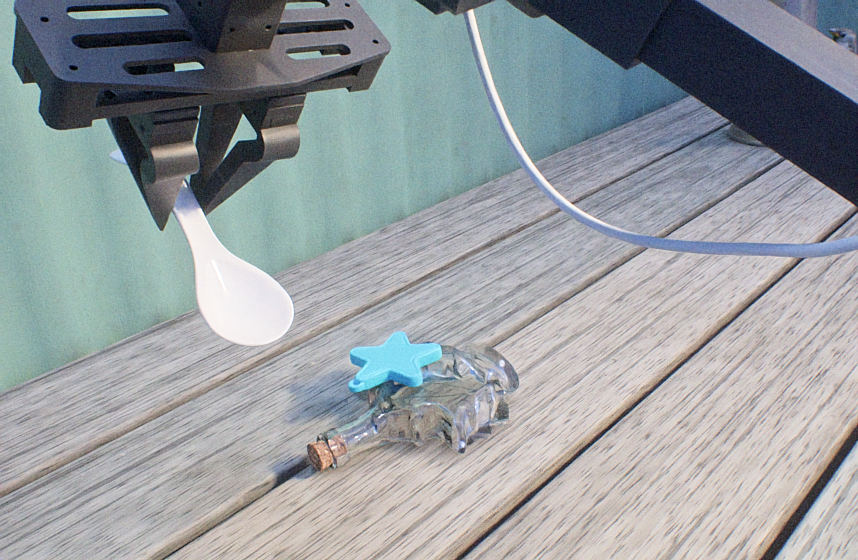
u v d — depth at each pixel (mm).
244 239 789
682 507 467
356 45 363
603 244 811
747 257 767
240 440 546
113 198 670
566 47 1107
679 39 211
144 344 672
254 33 324
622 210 891
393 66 861
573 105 1146
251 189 778
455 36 937
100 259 684
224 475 513
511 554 441
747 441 519
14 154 599
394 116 877
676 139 1122
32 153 610
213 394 598
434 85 915
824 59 211
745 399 560
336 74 369
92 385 618
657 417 546
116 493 503
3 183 604
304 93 363
